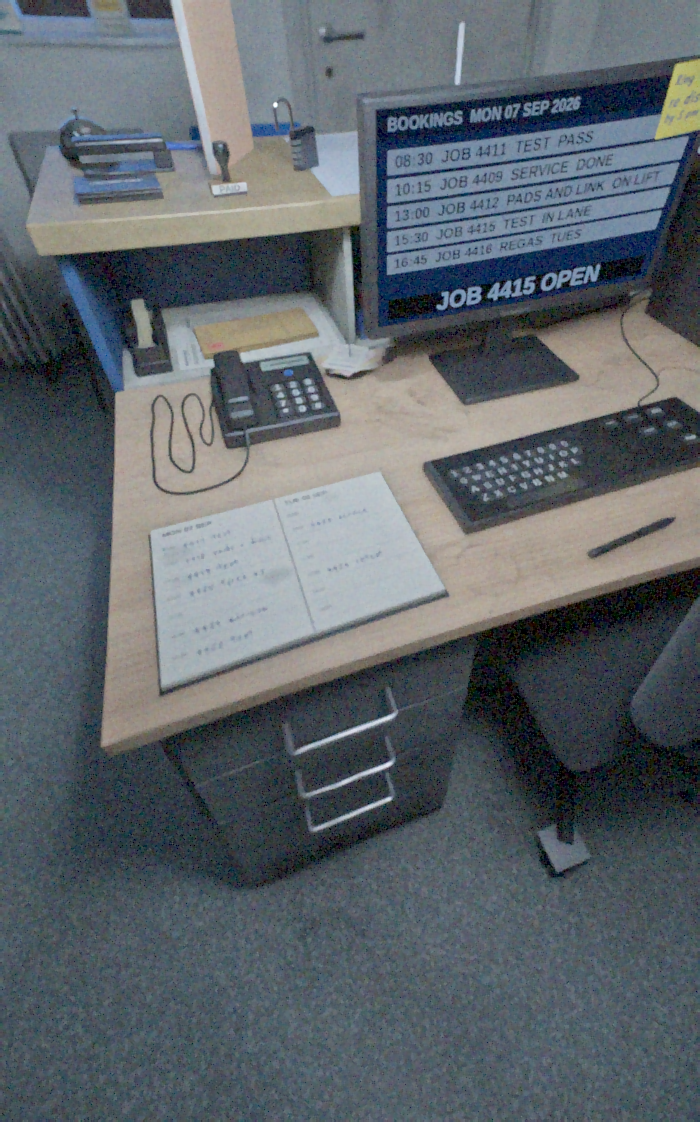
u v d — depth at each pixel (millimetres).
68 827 1122
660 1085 889
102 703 1293
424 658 670
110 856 1086
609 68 727
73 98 1929
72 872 1072
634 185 818
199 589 627
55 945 1003
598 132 751
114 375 928
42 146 1897
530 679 836
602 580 645
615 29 2206
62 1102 886
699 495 746
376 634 594
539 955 979
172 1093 885
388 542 674
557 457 778
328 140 1071
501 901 1027
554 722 792
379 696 696
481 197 752
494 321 931
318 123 2183
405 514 724
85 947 999
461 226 768
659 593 940
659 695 588
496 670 1335
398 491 756
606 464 766
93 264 970
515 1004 940
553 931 1000
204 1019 934
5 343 2210
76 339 1927
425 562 651
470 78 2262
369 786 887
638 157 793
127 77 1936
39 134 1883
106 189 796
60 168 915
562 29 2269
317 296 1205
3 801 1160
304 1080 888
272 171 930
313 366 940
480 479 746
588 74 706
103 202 800
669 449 788
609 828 1107
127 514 729
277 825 858
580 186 791
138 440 842
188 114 2042
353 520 702
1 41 1782
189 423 873
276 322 1089
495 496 722
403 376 970
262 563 653
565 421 869
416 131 675
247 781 724
